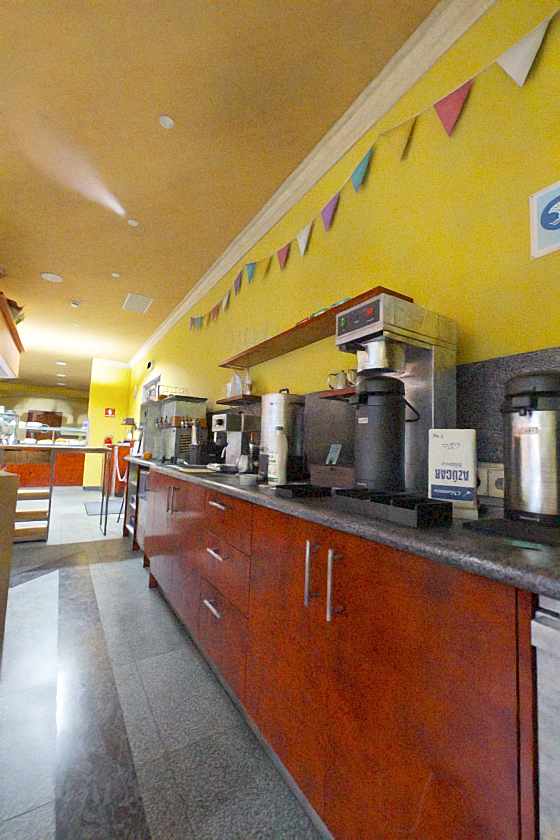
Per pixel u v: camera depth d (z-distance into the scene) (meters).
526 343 1.165
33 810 1.009
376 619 0.790
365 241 1.851
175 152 2.237
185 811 1.022
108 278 3.990
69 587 2.554
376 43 1.599
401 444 1.118
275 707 1.100
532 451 0.821
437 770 0.646
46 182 2.539
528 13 1.236
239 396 2.522
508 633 0.563
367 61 1.674
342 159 2.066
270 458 1.494
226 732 1.310
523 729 0.538
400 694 0.723
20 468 7.042
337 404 1.929
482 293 1.303
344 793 0.833
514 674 0.552
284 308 2.506
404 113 1.687
